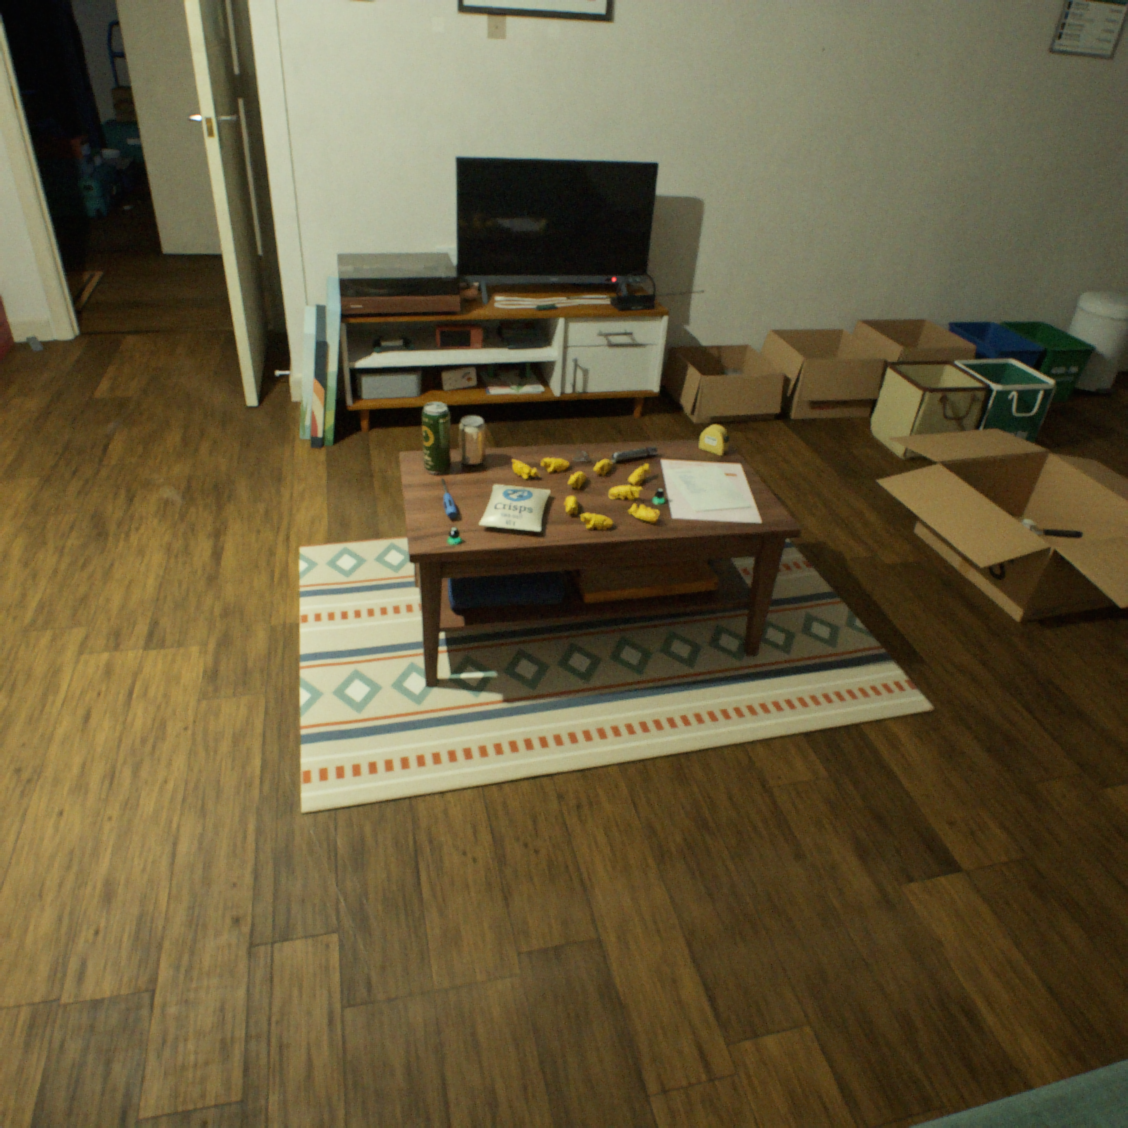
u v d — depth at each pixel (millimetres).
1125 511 2461
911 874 1626
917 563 2575
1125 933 1535
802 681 2082
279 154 2818
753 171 3235
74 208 5608
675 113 3045
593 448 2198
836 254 3518
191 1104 1212
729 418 3373
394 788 1726
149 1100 1212
